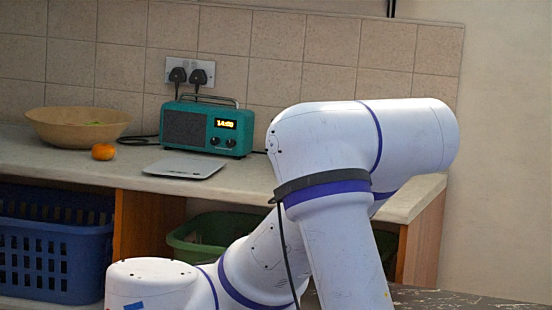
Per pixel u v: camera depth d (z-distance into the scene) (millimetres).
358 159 2092
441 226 4014
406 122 2143
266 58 4063
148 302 2486
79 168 3790
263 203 3631
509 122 3908
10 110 4335
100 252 3959
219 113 3986
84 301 3997
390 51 3952
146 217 3949
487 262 4015
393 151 2130
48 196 4312
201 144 4023
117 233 3792
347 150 2080
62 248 4398
